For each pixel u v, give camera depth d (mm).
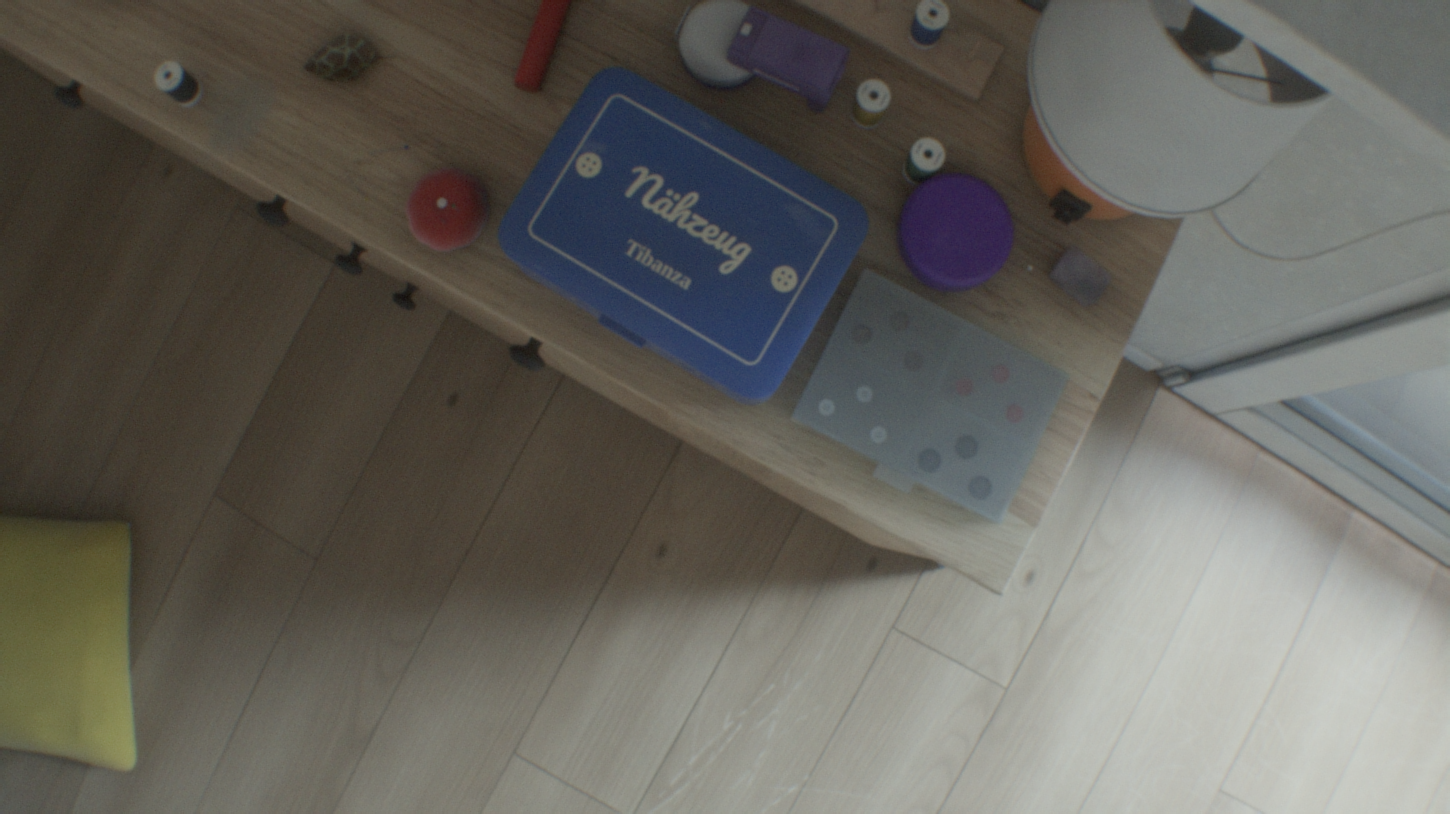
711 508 1654
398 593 1649
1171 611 1636
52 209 1699
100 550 1560
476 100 882
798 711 1632
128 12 892
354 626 1646
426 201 838
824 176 874
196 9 891
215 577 1653
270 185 879
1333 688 1624
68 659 1537
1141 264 867
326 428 1668
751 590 1645
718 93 880
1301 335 1228
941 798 1620
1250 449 1653
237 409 1671
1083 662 1632
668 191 798
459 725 1634
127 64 888
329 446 1666
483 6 888
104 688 1555
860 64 881
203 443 1668
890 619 1640
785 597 1644
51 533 1564
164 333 1681
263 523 1658
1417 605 1631
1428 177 792
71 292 1688
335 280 1684
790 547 1649
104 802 1627
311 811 1626
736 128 878
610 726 1632
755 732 1630
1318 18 369
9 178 1704
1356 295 1053
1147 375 1663
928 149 833
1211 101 559
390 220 875
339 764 1631
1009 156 875
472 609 1647
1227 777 1616
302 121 882
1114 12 586
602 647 1641
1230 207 1051
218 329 1681
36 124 1711
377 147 880
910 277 868
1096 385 861
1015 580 1642
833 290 795
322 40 887
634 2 886
